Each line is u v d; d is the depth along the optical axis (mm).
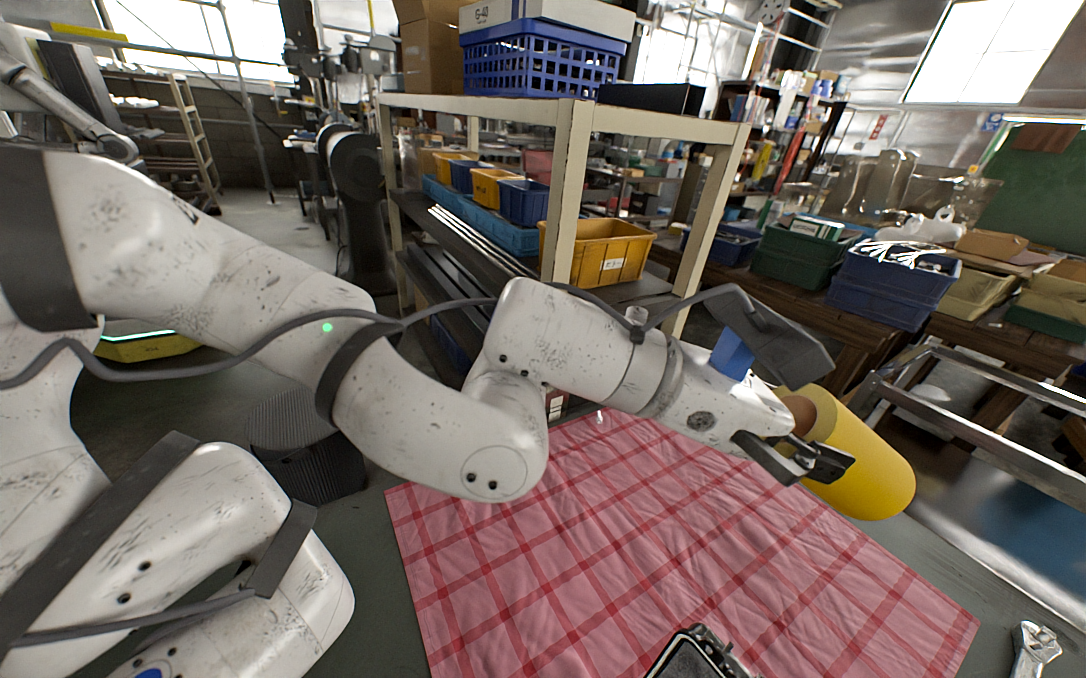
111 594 226
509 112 789
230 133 4996
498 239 1281
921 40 7733
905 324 1578
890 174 3033
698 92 843
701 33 7984
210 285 236
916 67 7868
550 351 262
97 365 213
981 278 1689
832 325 1731
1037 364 1619
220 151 5030
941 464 1499
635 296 1027
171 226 202
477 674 487
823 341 2822
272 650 261
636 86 914
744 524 715
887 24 8105
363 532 633
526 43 923
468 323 1459
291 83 5110
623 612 565
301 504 317
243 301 240
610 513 708
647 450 856
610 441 870
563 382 278
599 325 271
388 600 551
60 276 171
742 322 290
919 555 695
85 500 241
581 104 619
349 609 311
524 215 1220
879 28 8222
